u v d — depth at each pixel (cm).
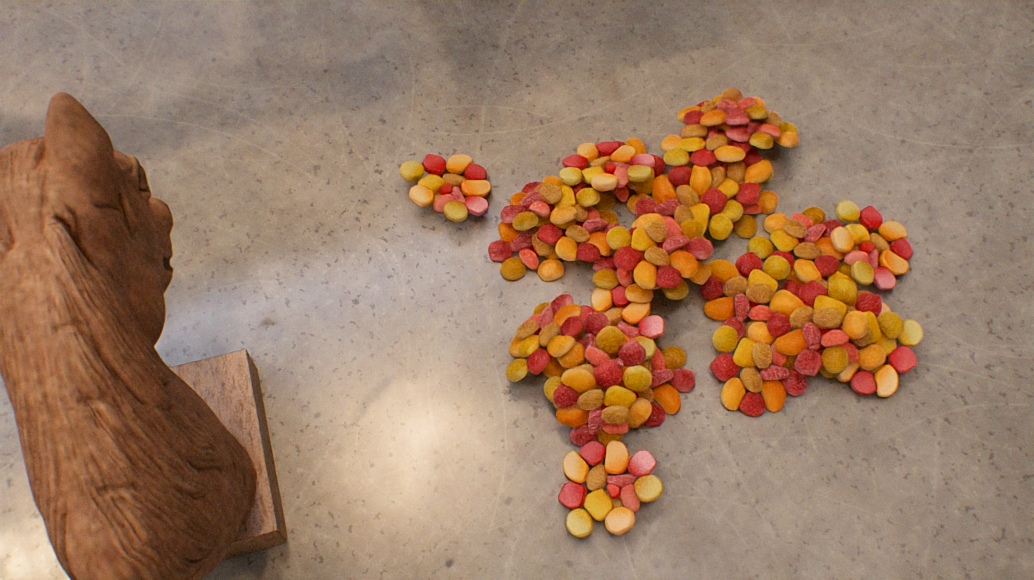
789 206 112.7
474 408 103.0
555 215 106.0
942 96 118.8
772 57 121.1
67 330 63.5
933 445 101.5
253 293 108.3
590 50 121.5
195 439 73.7
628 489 96.7
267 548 97.2
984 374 104.6
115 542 64.9
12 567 96.5
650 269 100.3
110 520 64.7
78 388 63.6
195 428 74.7
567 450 101.2
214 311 107.5
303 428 102.2
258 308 107.6
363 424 102.3
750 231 110.4
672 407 102.1
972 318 107.2
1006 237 111.2
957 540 97.6
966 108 118.1
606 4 124.4
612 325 104.8
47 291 63.6
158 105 118.2
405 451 101.2
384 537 97.7
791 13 123.9
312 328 106.7
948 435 101.9
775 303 103.3
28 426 63.9
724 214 108.4
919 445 101.5
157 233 87.9
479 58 121.0
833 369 99.4
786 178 114.2
